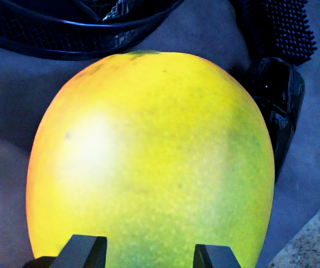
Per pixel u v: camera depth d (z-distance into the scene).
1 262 0.241
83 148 0.186
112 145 0.182
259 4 0.378
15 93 0.276
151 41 0.342
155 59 0.212
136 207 0.176
